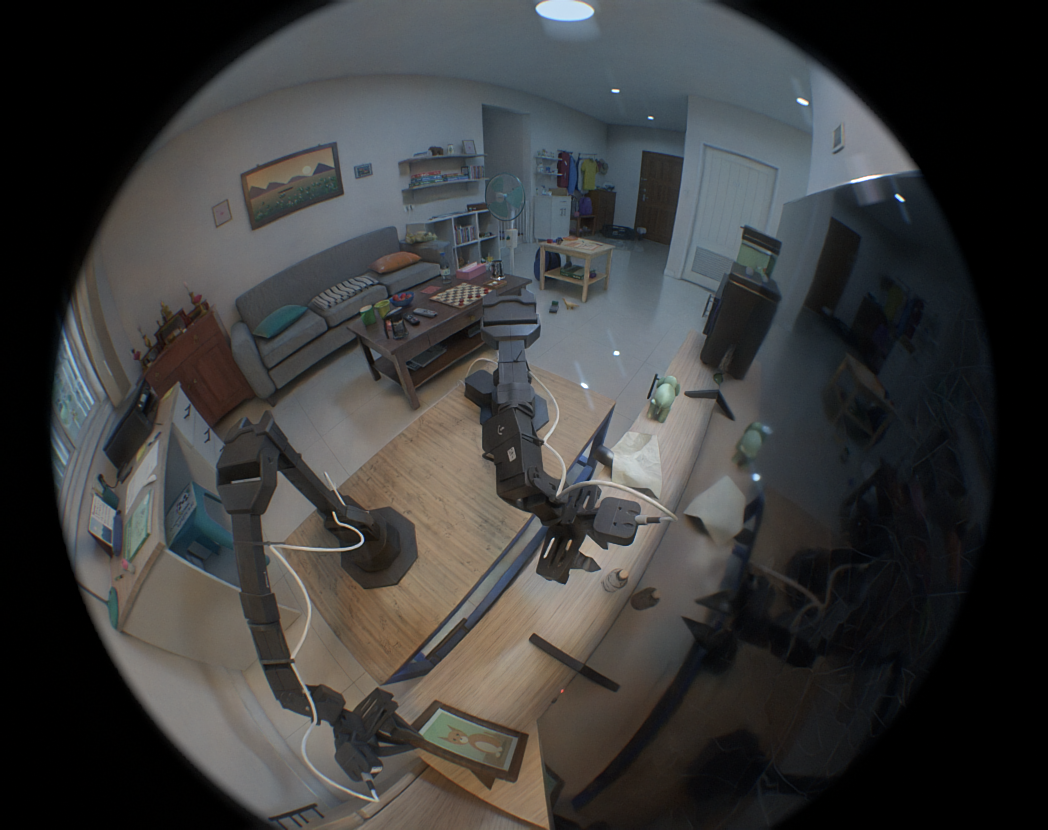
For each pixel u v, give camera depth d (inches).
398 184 82.78
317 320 64.93
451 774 9.67
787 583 3.66
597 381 68.75
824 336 5.90
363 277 78.89
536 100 91.21
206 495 31.26
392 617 19.44
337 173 60.34
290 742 14.43
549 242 92.48
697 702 3.46
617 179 177.06
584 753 4.86
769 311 15.97
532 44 31.80
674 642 6.79
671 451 29.31
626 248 168.47
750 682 2.63
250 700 16.33
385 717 8.48
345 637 17.55
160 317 32.88
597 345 79.58
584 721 7.11
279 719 17.06
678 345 81.56
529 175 130.53
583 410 35.15
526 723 13.29
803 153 37.69
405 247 94.35
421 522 25.59
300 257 71.09
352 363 76.88
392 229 88.61
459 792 8.92
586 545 22.98
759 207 76.28
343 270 82.80
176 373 39.84
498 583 34.20
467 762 8.43
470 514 26.28
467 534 24.94
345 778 12.96
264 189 43.20
